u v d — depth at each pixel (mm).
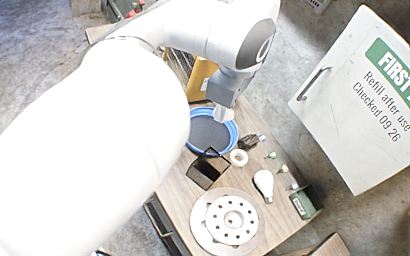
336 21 526
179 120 170
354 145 467
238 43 303
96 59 170
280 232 665
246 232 616
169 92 166
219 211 611
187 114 183
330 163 694
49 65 1825
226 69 467
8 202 86
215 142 783
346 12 489
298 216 710
